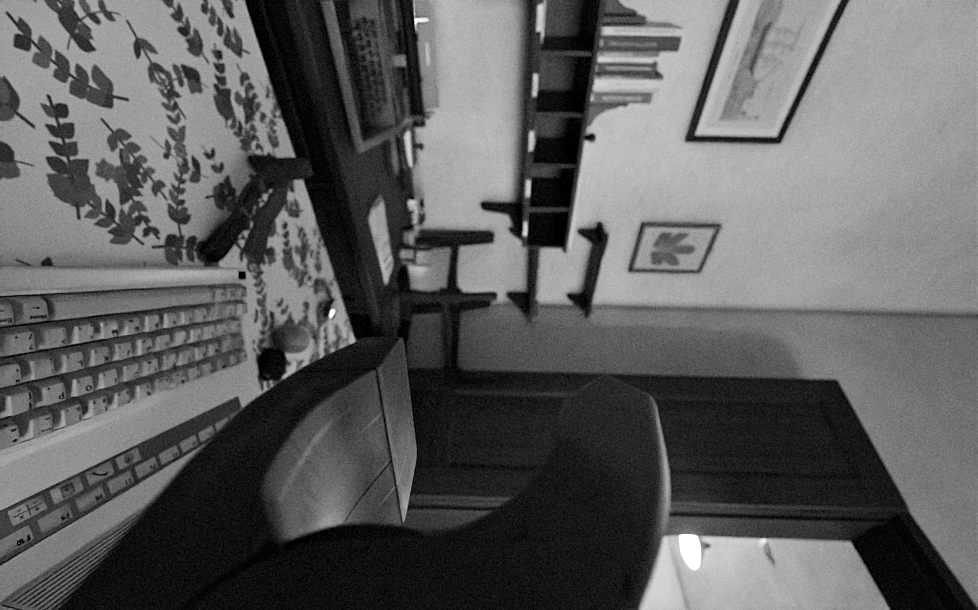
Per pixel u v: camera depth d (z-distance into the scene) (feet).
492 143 4.873
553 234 4.966
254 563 0.205
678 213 5.444
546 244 4.794
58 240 1.034
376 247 3.712
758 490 4.152
